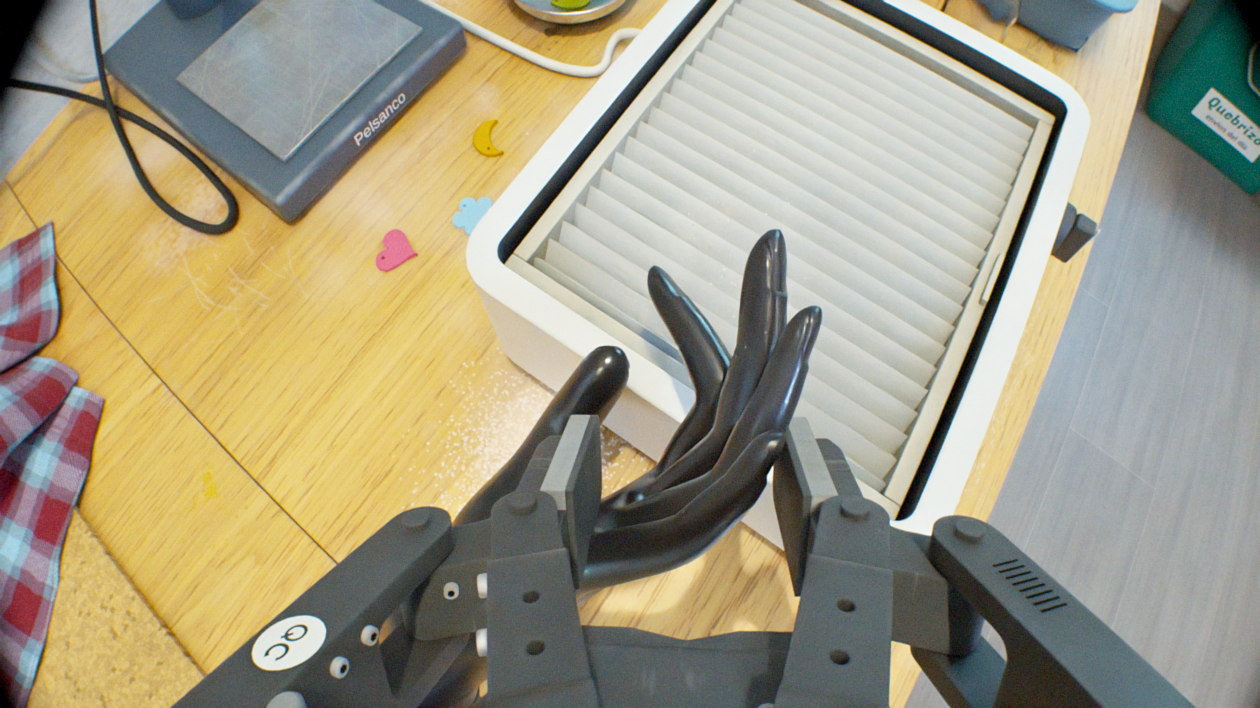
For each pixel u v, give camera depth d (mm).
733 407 152
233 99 323
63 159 343
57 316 298
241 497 271
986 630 969
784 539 136
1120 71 377
